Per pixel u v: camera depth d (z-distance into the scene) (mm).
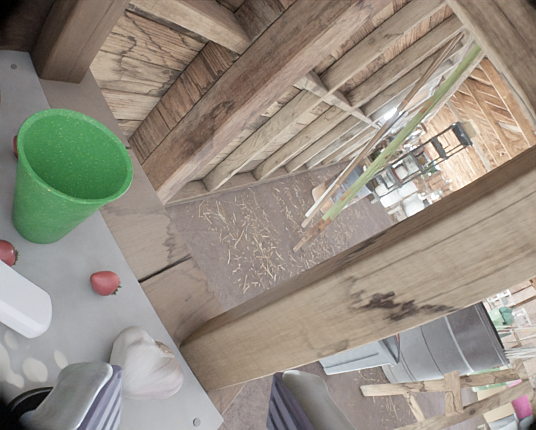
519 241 152
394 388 1702
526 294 8859
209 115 713
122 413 221
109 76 591
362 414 1731
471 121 4313
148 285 307
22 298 184
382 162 1873
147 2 390
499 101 4661
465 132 4342
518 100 194
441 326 2045
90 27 303
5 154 246
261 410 1195
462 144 5104
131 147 852
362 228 3880
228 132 751
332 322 213
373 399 1910
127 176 226
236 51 627
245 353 256
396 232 206
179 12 442
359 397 1804
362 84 1715
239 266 1568
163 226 365
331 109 1823
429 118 9297
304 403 60
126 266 296
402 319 190
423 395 2643
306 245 2223
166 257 344
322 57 661
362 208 4461
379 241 211
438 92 1537
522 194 147
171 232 370
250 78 648
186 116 744
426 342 2073
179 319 315
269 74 627
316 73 1230
